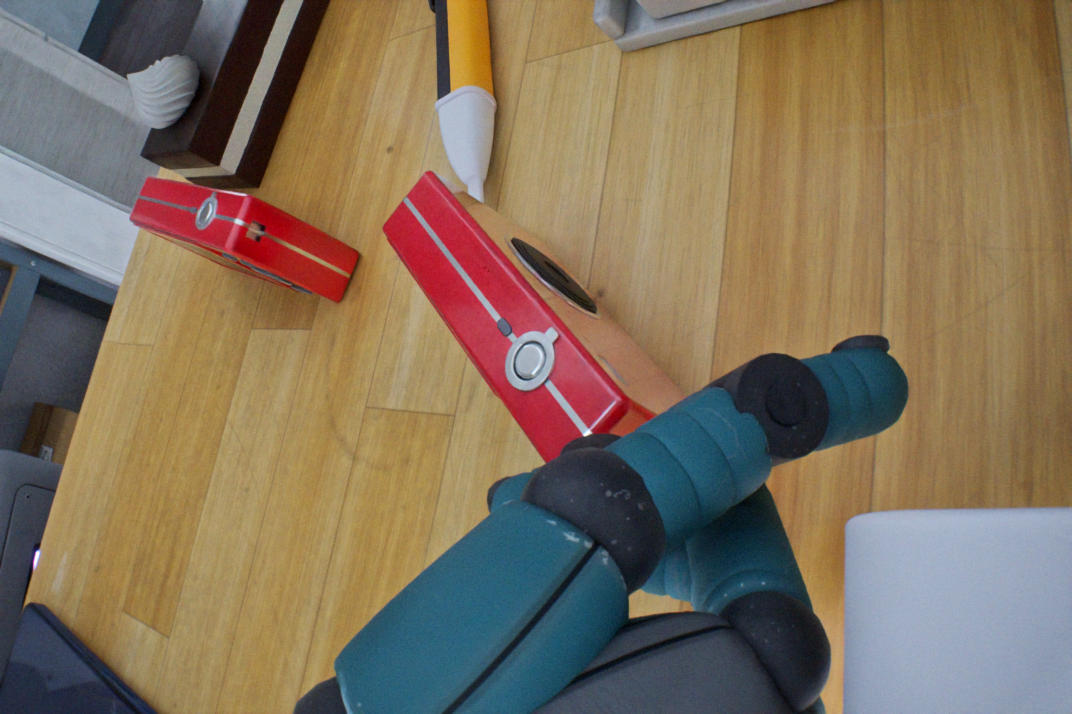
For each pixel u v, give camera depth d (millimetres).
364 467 273
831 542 168
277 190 381
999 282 165
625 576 94
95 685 311
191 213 311
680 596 135
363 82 368
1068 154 164
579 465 100
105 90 1896
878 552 68
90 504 388
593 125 265
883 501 164
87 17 3605
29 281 1702
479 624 84
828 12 221
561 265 243
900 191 188
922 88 194
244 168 387
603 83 269
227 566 300
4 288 1697
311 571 270
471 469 243
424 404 266
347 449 282
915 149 190
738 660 85
